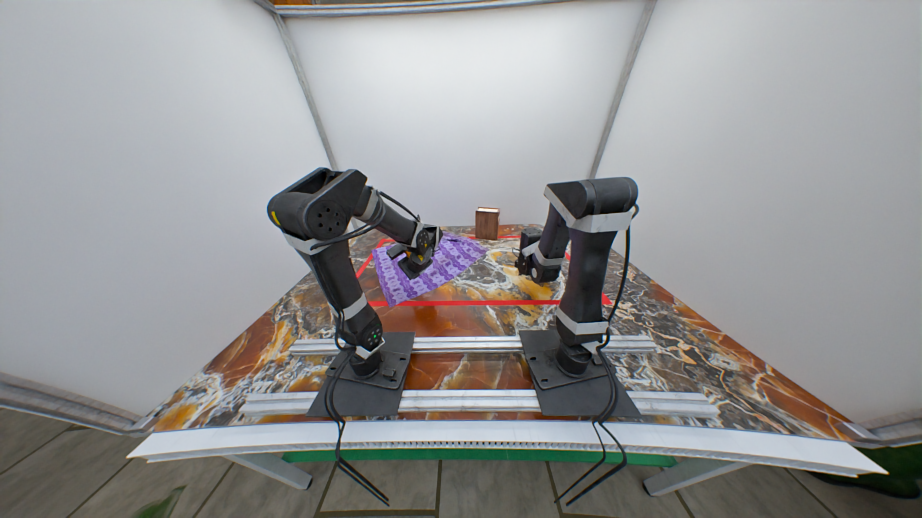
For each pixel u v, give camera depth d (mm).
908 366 364
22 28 364
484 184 1089
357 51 815
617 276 765
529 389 447
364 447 409
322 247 277
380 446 406
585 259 337
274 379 490
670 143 674
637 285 720
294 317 653
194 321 511
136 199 436
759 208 488
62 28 391
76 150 385
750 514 752
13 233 342
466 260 896
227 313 576
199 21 556
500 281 766
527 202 1141
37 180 357
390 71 844
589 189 295
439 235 601
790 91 454
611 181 303
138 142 444
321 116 932
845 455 373
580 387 416
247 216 632
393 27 778
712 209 569
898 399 373
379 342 427
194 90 531
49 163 366
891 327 371
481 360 507
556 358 451
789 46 460
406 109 913
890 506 796
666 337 545
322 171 318
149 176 453
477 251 958
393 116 928
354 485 810
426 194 1122
